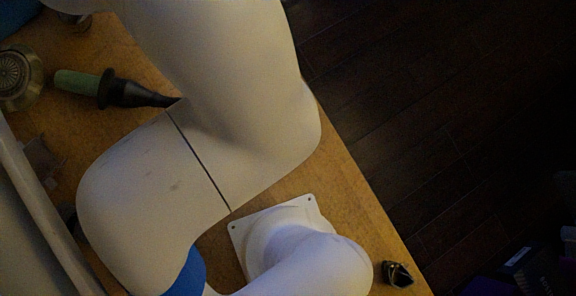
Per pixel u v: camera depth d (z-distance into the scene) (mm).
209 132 298
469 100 1827
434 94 1801
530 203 1852
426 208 1767
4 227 321
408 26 1799
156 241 298
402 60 1786
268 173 318
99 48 685
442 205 1780
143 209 289
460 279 1776
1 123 326
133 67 692
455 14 1841
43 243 326
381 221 746
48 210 326
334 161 738
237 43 251
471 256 1790
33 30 668
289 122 302
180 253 320
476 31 1853
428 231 1763
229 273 699
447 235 1776
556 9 1939
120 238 291
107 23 689
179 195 294
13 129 655
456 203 1791
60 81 639
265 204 715
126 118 686
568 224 1883
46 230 310
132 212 288
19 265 322
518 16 1897
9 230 322
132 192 289
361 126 1740
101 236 292
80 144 672
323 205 731
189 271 342
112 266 306
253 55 259
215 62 253
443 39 1823
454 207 1788
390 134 1758
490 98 1845
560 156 1893
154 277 311
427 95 1795
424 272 1751
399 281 739
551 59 1915
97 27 686
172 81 273
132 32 278
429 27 1815
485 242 1804
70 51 677
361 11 1769
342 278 439
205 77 258
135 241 293
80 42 680
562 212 1880
